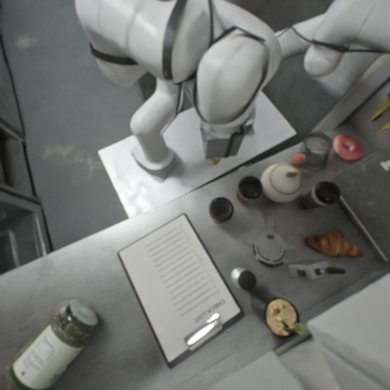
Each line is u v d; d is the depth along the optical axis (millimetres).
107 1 274
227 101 251
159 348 528
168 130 868
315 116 907
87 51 2099
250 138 856
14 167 1580
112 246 613
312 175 688
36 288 576
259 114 895
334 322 189
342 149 694
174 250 605
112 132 1788
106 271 591
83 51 2099
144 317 553
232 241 618
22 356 444
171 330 540
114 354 526
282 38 610
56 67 2028
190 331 539
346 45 483
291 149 720
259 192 554
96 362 521
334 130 746
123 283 580
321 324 196
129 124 1814
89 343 534
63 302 565
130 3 266
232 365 475
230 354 526
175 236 618
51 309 559
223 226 633
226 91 240
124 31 275
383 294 194
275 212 647
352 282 581
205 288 572
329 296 570
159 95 575
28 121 1823
